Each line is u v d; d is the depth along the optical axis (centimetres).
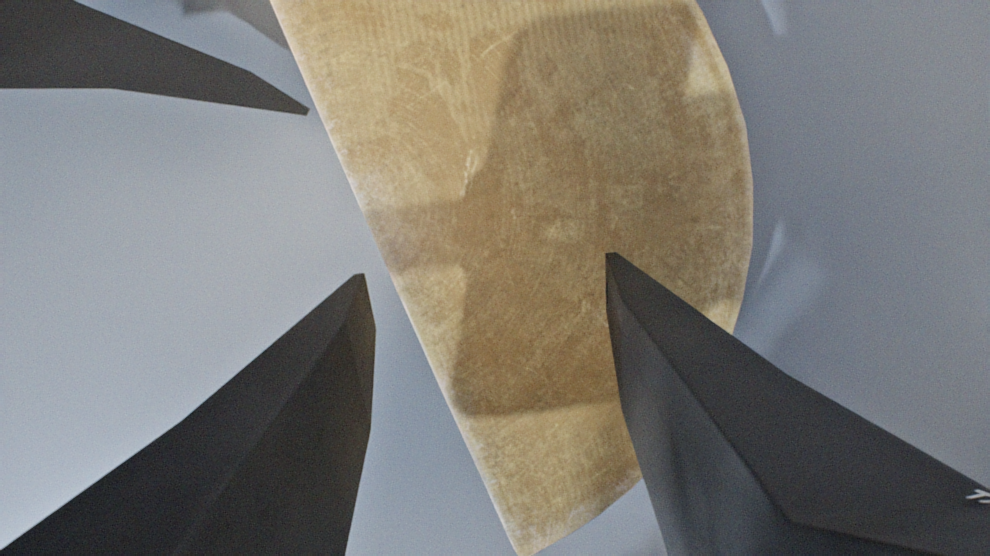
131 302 16.5
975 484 5.8
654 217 13.6
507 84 13.2
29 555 6.0
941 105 16.1
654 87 13.4
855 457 6.3
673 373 7.9
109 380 16.6
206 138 16.2
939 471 6.0
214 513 6.5
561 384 13.7
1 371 16.6
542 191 13.4
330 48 13.1
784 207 16.3
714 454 7.1
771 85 16.1
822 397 7.1
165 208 16.4
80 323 16.5
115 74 11.1
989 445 16.6
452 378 13.6
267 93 13.4
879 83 16.1
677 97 13.4
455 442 16.7
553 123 13.3
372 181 13.3
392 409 16.6
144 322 16.5
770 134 16.2
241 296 16.5
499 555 16.9
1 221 16.4
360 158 13.3
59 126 16.2
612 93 13.3
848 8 16.0
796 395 7.2
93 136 16.2
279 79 16.1
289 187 16.3
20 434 16.7
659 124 13.4
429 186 13.3
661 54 13.3
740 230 13.7
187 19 16.1
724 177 13.6
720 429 6.8
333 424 9.2
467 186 13.3
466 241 13.4
